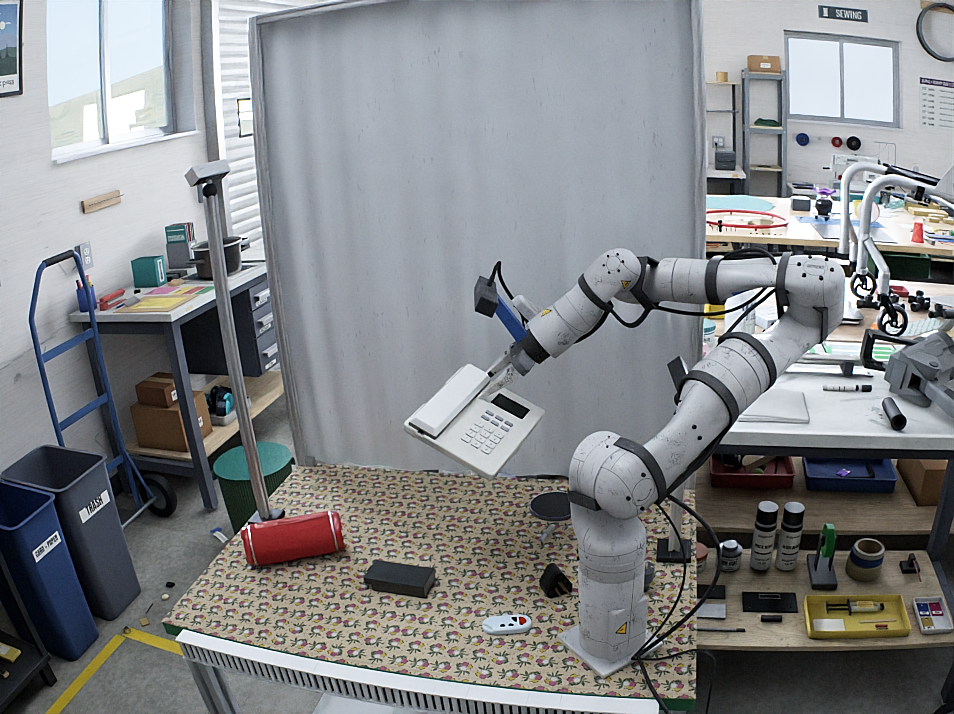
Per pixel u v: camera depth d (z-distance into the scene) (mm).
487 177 1332
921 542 2500
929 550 2068
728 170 6176
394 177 1365
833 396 1630
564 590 1140
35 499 1954
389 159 1352
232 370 1270
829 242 3515
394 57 1276
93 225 2790
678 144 1251
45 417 2553
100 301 2667
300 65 1307
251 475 1344
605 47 1208
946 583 1947
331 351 1526
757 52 6209
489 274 1402
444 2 1221
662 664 1001
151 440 2962
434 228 1390
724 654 2078
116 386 3026
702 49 1156
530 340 1203
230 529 2795
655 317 1376
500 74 1264
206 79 3451
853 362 1708
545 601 1155
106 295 2703
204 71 3436
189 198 3498
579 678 984
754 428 1500
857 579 2000
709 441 955
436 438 1131
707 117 6541
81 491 2052
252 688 1956
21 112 2231
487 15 1223
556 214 1338
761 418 1529
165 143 3234
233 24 3612
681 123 1236
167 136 3203
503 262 1389
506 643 1061
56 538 1917
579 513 962
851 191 6018
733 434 1496
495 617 1103
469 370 1239
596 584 962
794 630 1832
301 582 1203
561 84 1249
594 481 904
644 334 1396
